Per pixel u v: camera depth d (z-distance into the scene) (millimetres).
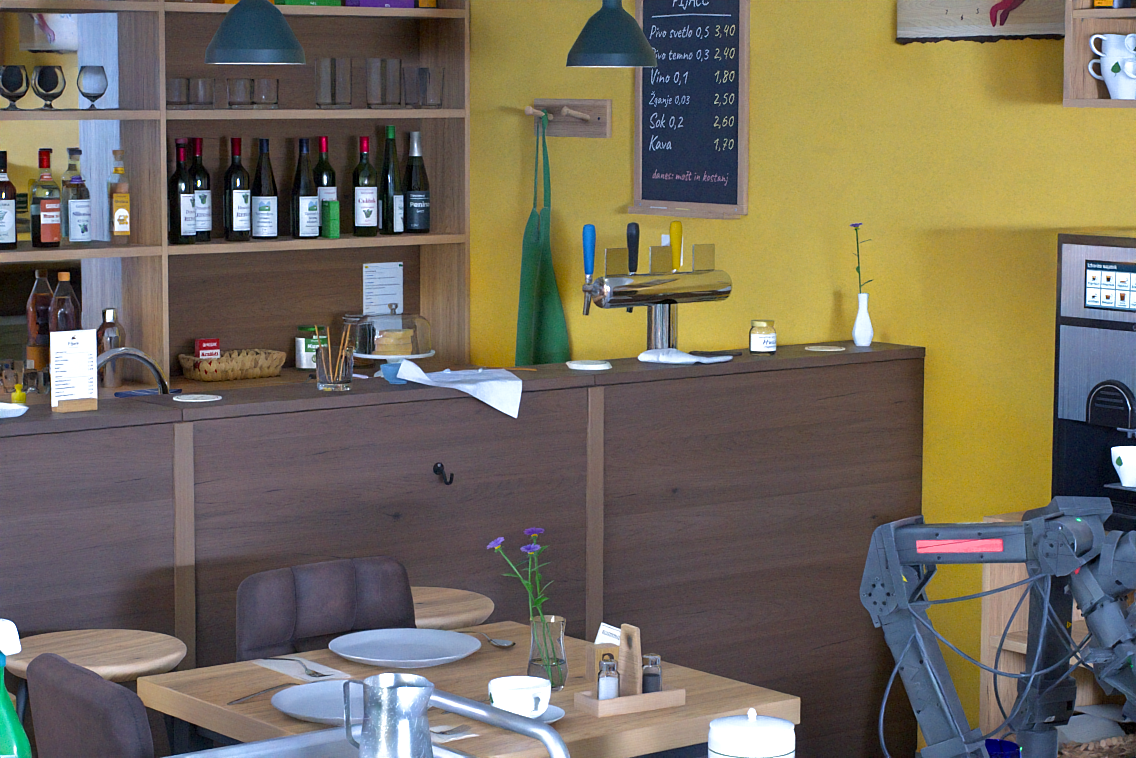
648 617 6193
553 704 4372
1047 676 3920
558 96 7778
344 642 4760
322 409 5583
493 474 5873
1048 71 6313
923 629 3516
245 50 5678
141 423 5308
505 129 7988
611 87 7586
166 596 5383
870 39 6767
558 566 6012
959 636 6663
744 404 6321
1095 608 3370
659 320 6509
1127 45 5756
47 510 5199
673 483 6204
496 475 5878
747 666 6404
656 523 6182
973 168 6521
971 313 6558
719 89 7209
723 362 6293
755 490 6368
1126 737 5746
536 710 4185
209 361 7657
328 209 7898
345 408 5613
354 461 5639
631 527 6136
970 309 6560
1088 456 5669
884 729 6719
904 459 6676
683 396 6199
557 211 7818
